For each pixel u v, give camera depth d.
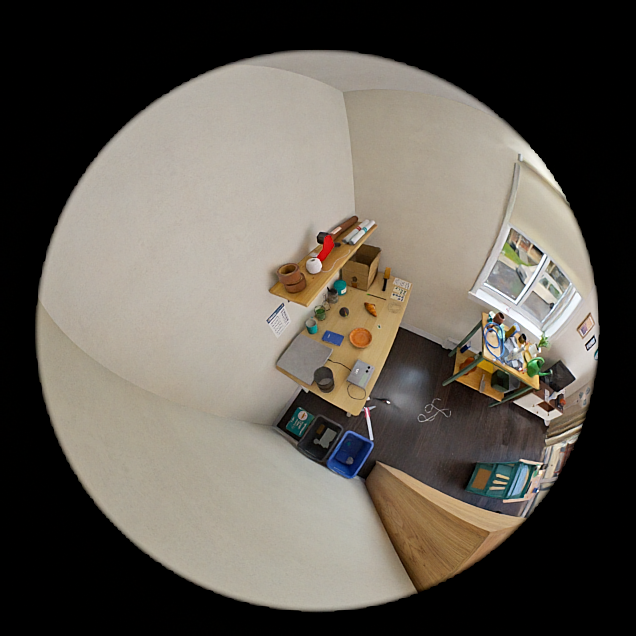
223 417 0.821
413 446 1.232
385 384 1.654
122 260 0.216
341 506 0.490
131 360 0.320
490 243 0.685
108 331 0.228
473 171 0.397
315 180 0.695
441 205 0.762
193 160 0.230
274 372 1.166
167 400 0.472
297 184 0.622
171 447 0.274
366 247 1.362
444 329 1.598
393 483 0.656
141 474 0.112
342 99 0.347
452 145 0.341
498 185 0.329
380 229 1.230
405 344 1.873
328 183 0.787
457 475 0.891
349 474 1.011
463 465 0.932
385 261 1.462
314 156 0.583
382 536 0.269
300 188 0.651
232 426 0.794
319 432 1.440
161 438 0.269
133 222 0.196
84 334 0.142
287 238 0.759
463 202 0.630
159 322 0.395
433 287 1.338
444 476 0.942
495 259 0.783
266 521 0.231
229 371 0.774
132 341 0.316
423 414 1.391
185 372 0.543
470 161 0.352
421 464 1.101
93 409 0.097
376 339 1.130
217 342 0.653
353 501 0.587
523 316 0.818
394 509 0.436
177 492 0.152
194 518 0.116
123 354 0.289
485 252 0.765
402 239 1.184
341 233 1.037
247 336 0.806
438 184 0.652
